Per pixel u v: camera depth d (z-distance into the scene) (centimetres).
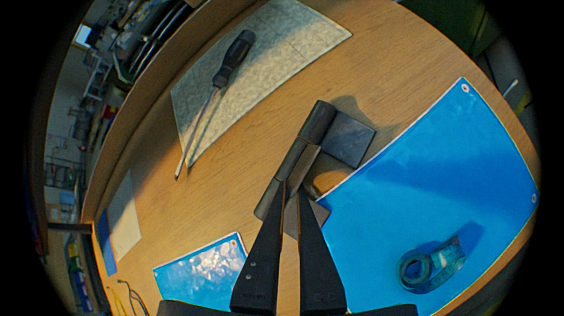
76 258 113.8
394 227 18.0
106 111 265.2
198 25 34.3
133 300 39.6
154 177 38.1
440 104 17.4
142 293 36.8
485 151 14.0
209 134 31.3
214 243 27.5
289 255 22.6
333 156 21.4
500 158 12.7
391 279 16.9
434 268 14.9
